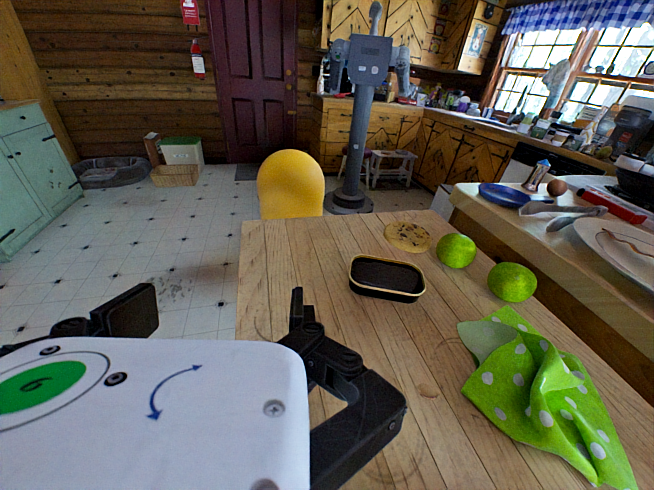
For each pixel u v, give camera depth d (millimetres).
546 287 360
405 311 286
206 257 1511
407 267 330
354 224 442
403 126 2660
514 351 221
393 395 77
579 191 556
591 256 328
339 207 2175
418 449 173
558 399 206
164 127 2497
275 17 2180
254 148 2912
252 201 2195
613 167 1135
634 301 253
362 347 242
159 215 1849
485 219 442
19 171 1328
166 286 1281
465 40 2215
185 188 2284
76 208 1809
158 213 1872
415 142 2810
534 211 427
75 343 66
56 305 1081
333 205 2195
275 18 2185
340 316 271
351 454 57
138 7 1830
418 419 191
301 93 2692
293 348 87
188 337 1057
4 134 1223
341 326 260
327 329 255
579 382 197
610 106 1499
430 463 166
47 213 1543
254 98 2572
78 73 1961
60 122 2106
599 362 246
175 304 1193
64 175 1726
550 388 198
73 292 1160
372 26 1468
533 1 1848
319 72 2599
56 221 1637
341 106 2359
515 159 1651
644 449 174
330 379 96
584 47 1600
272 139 2915
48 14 1646
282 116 2789
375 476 158
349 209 2163
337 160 2699
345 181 2130
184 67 2225
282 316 262
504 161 1772
